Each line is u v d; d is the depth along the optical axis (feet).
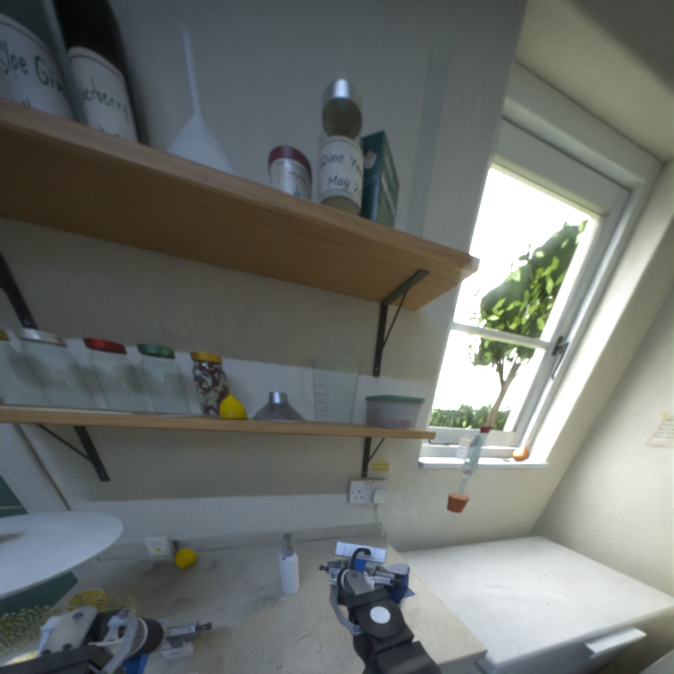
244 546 2.695
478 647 1.693
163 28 1.127
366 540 3.015
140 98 1.199
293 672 1.448
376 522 3.127
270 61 1.246
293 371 1.993
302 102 1.338
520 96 1.755
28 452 1.741
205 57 1.192
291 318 1.812
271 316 1.773
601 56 1.619
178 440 2.014
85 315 1.516
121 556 2.345
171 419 1.378
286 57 1.254
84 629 0.734
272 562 2.459
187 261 1.519
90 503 2.070
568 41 1.566
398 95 1.417
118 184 1.010
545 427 3.391
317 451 2.407
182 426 1.410
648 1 1.504
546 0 1.421
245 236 1.268
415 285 1.623
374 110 1.421
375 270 1.486
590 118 1.923
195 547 2.522
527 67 1.693
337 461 2.524
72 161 0.924
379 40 1.304
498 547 3.415
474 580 2.670
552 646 1.943
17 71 0.966
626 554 3.150
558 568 3.010
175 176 0.964
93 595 1.473
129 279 1.490
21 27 0.930
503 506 3.711
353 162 1.113
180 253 1.454
